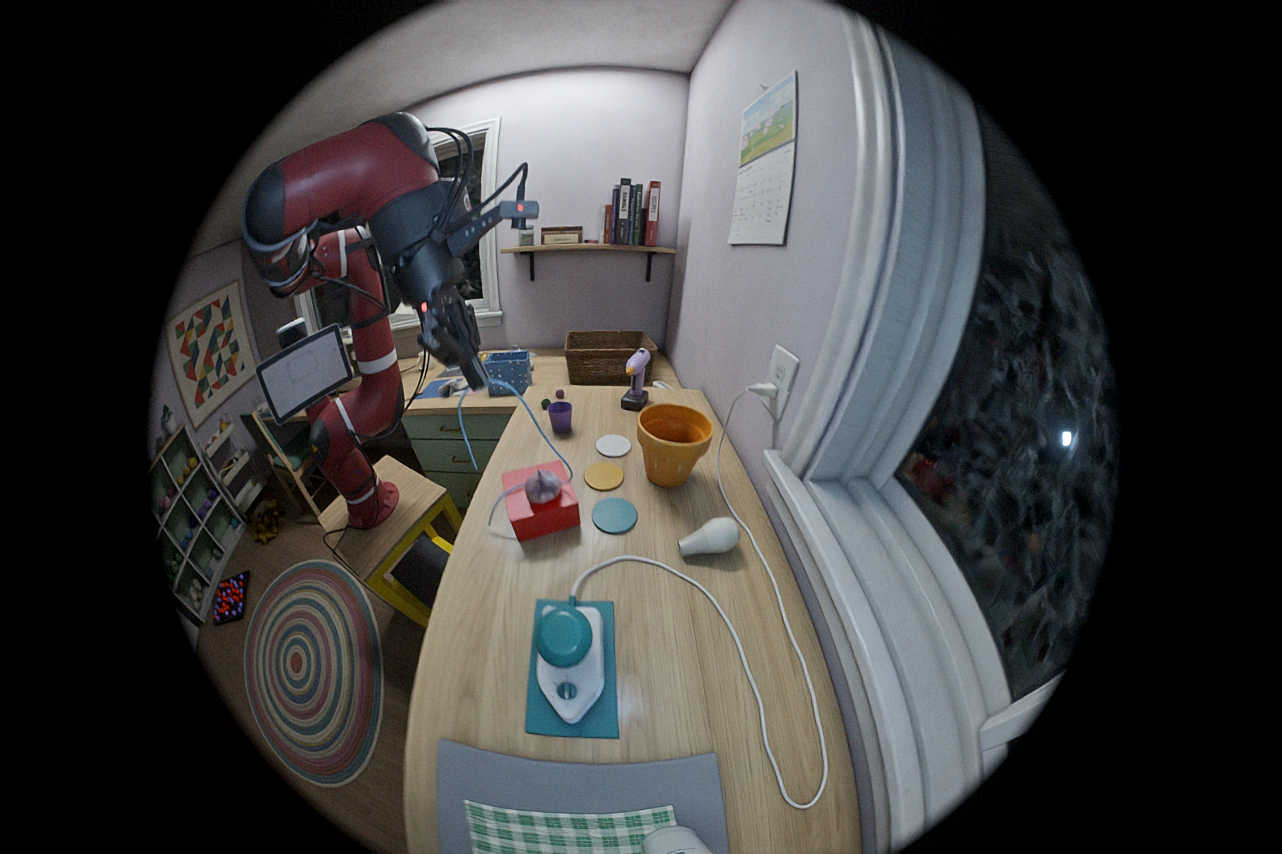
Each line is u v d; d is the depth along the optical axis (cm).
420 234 16.0
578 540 44.1
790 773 14.7
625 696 25.5
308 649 50.6
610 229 98.6
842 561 28.5
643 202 105.7
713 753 18.5
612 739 20.8
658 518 48.9
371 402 49.1
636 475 57.5
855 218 21.0
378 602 89.3
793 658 28.4
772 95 23.3
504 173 88.8
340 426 42.3
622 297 137.7
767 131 31.2
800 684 25.1
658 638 32.0
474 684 23.6
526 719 21.2
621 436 67.0
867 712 15.6
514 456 59.4
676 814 11.9
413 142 10.0
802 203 31.3
